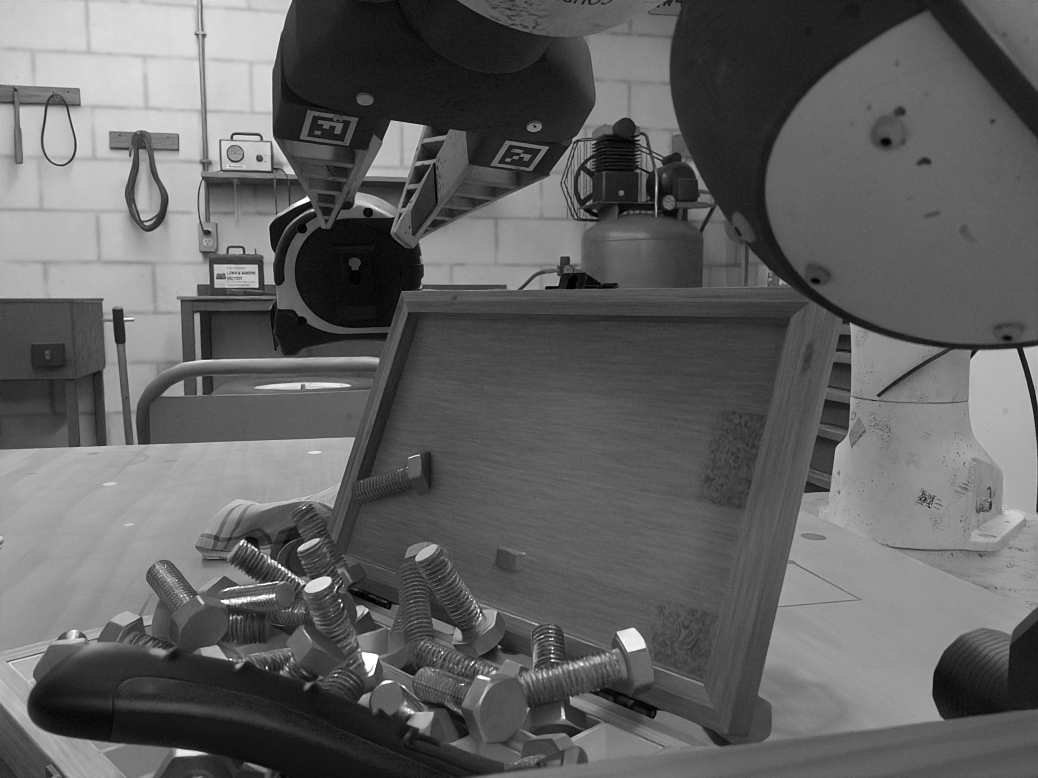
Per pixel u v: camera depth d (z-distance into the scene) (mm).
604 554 285
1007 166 119
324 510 479
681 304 288
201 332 3656
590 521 293
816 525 528
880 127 121
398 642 302
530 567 304
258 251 3740
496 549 317
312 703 178
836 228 138
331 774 173
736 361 274
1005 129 116
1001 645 211
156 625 292
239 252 3724
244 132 3585
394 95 300
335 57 286
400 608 306
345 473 382
